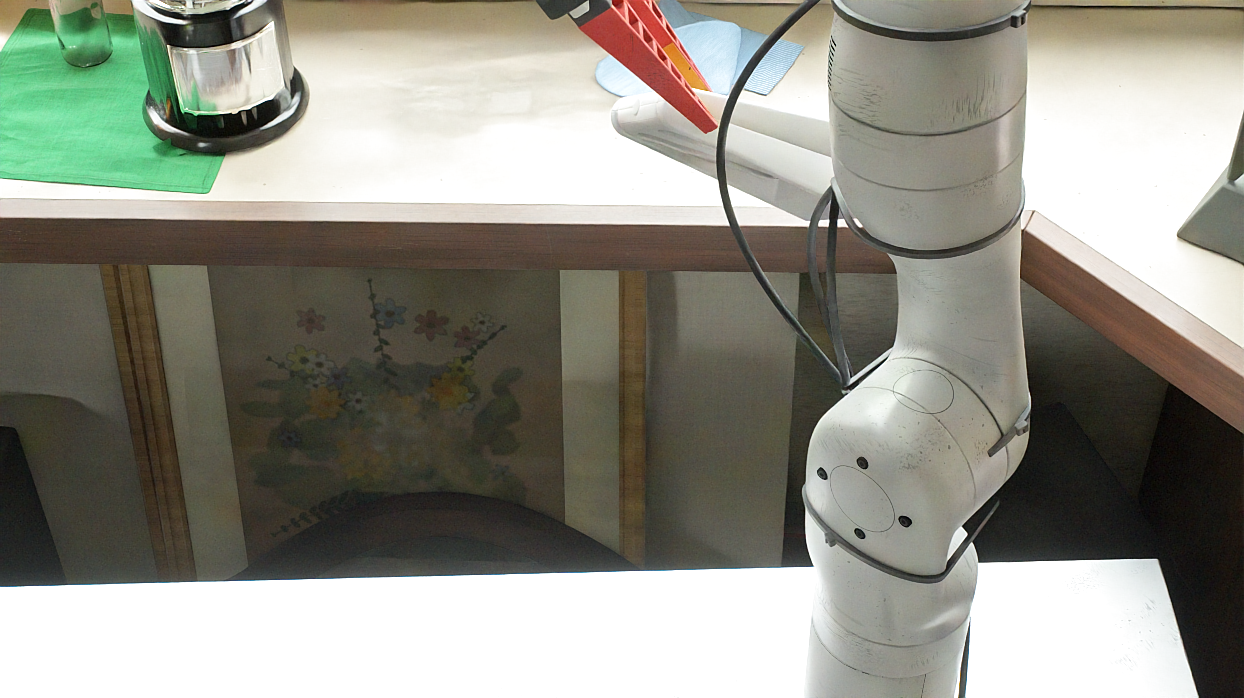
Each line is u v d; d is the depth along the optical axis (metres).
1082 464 1.685
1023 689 1.253
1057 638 1.283
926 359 1.008
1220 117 1.432
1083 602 1.304
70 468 1.860
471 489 1.785
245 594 1.315
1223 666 1.664
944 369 1.001
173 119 1.405
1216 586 1.688
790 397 1.782
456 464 1.769
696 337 1.743
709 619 1.296
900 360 1.017
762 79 1.466
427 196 1.373
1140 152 1.402
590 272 1.652
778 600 1.307
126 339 1.720
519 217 1.354
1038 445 1.701
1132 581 1.317
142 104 1.445
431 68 1.482
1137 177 1.382
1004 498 1.657
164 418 1.742
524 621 1.296
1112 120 1.430
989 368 0.991
